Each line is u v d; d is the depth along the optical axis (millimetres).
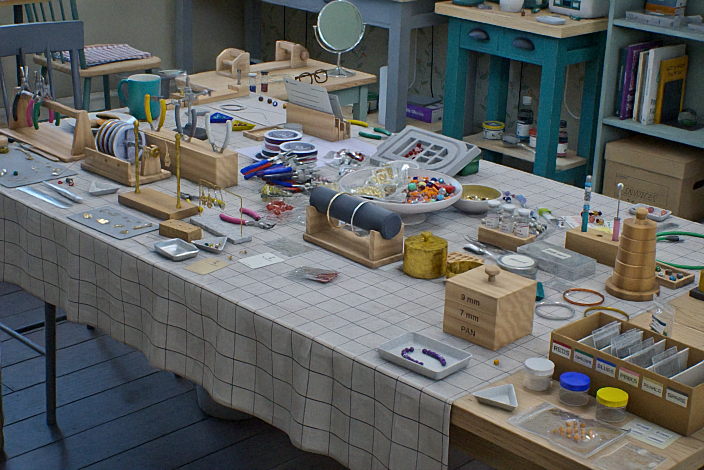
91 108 5763
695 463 1665
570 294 2144
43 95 2840
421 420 1807
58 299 2478
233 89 3357
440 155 2744
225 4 6175
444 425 1773
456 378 1829
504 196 2634
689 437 1692
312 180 2686
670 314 2083
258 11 6138
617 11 4498
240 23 6275
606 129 4652
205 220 2398
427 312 2051
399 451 1847
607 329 1850
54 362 3169
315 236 2329
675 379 1711
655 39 4701
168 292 2191
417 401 1803
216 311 2102
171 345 2218
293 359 1988
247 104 3271
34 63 5512
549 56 4586
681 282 2188
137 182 2503
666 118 4588
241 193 2591
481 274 1978
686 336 2002
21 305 3887
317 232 2346
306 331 1965
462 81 4954
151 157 2629
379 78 5796
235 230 2352
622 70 4585
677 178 4465
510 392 1783
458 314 1951
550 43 4571
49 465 3008
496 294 1903
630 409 1749
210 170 2599
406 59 4944
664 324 1925
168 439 3145
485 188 2575
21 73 2889
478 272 1985
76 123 2751
